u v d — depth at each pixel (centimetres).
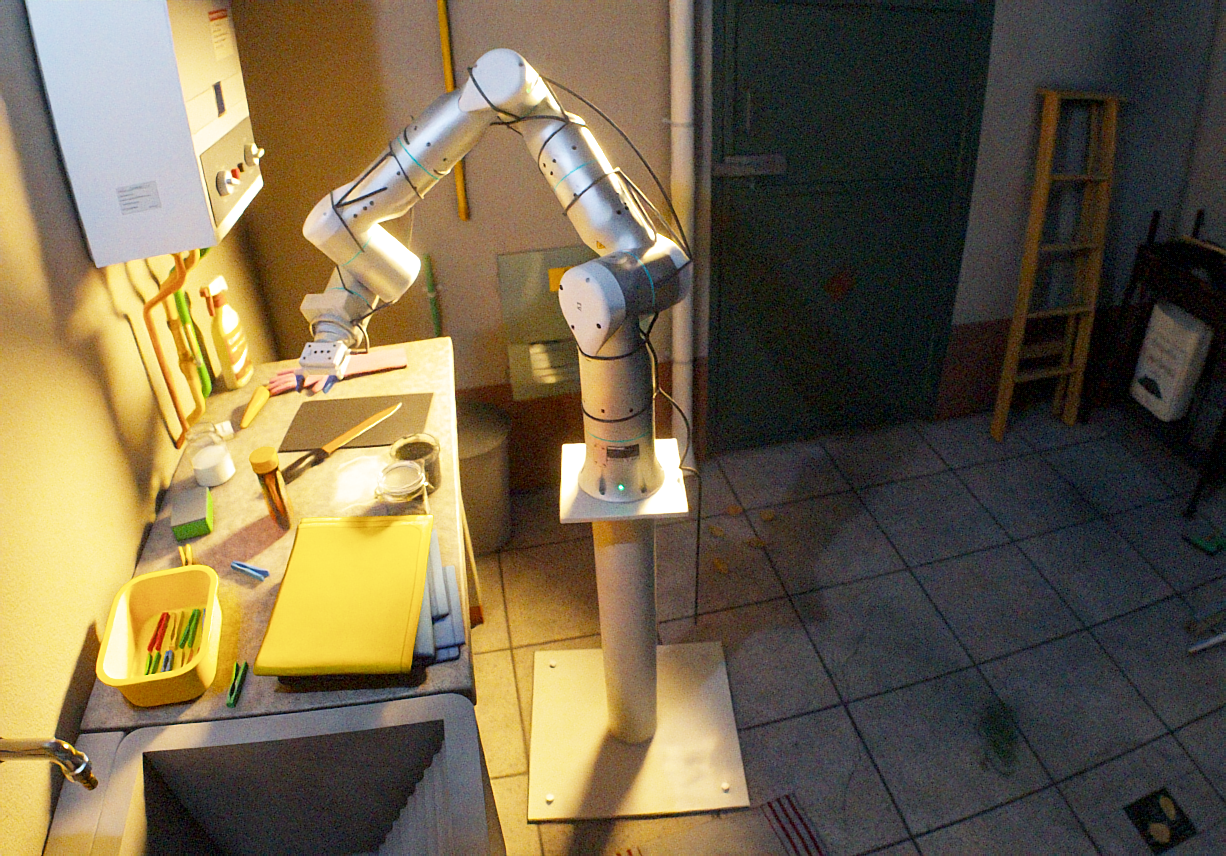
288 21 176.8
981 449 280.4
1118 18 224.0
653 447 138.3
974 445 282.7
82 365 104.0
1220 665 185.4
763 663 202.0
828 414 284.8
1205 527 235.1
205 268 165.1
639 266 121.3
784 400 276.7
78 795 77.0
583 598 224.4
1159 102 244.5
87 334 106.4
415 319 228.4
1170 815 150.2
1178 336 248.9
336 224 125.4
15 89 86.1
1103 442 281.0
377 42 185.5
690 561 236.6
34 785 72.7
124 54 94.3
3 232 83.8
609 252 126.8
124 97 97.4
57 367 96.3
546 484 270.4
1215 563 219.9
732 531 247.6
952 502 255.2
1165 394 259.2
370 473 133.8
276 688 93.6
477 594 209.5
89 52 92.6
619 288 118.0
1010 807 159.1
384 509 125.3
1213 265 255.3
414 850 90.1
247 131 132.3
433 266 221.2
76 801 76.2
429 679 95.9
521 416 254.0
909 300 266.7
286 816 94.7
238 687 92.5
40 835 70.9
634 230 124.8
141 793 80.3
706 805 165.2
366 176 123.0
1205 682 181.4
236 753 86.8
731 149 223.0
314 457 135.7
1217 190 250.5
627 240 124.7
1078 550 231.0
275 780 90.6
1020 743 173.7
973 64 223.7
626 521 142.2
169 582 102.1
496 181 212.7
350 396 156.3
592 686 195.5
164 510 124.8
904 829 157.7
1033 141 242.5
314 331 137.3
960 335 278.2
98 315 110.7
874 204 244.1
